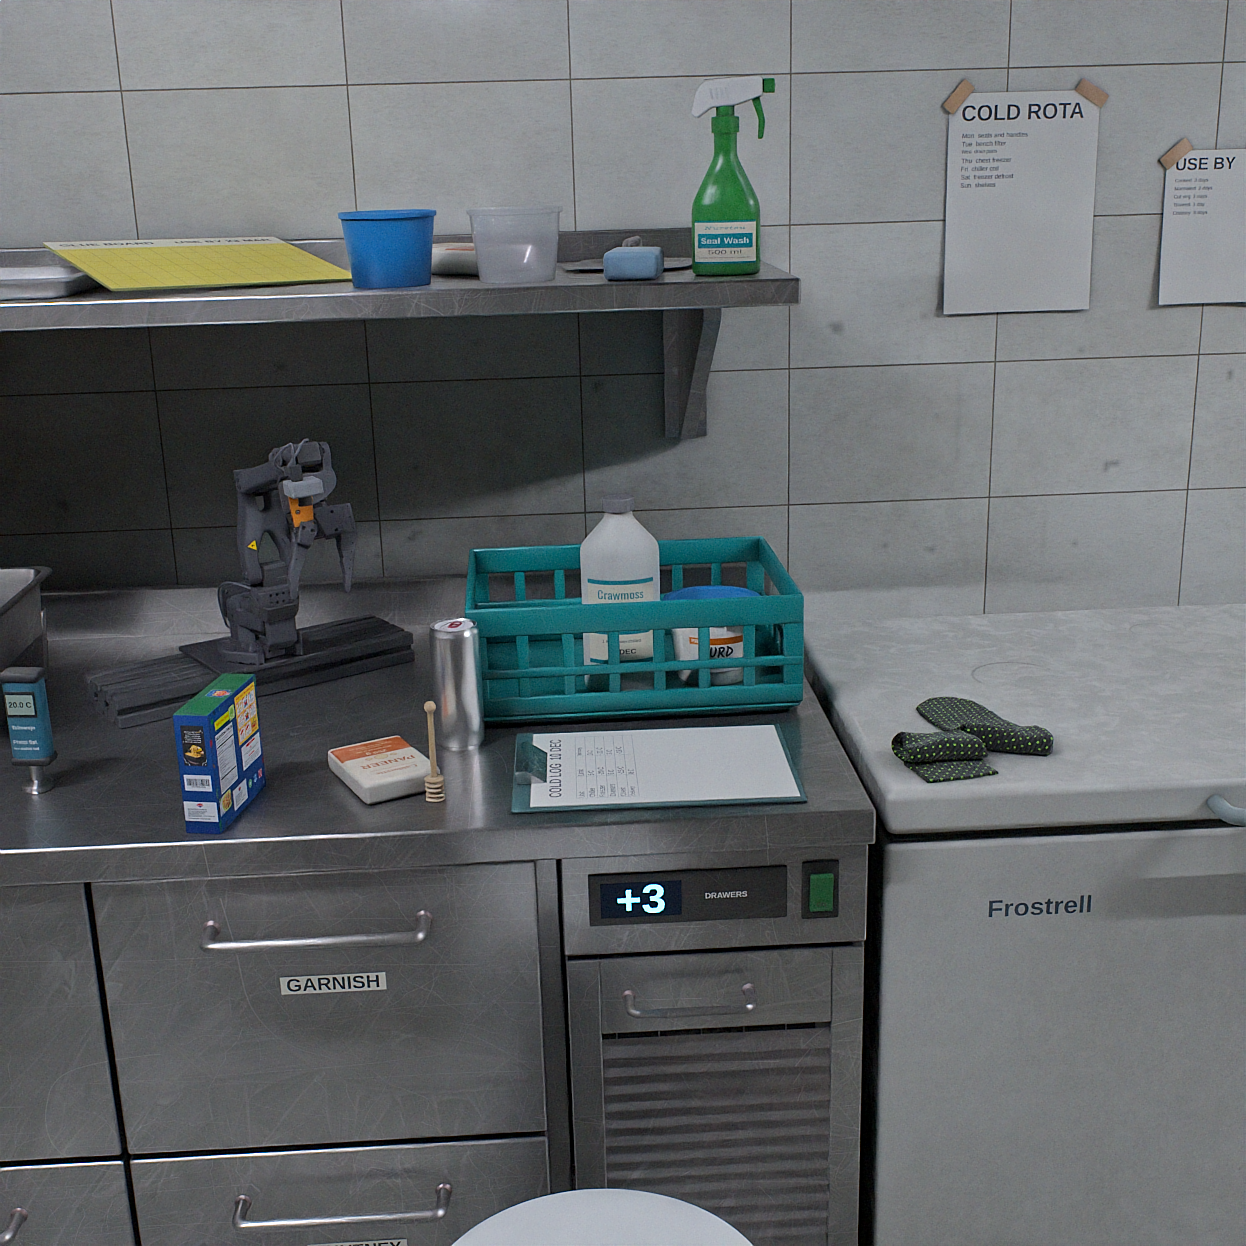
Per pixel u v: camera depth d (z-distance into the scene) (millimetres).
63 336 2160
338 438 2223
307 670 2026
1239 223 2201
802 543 2307
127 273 1844
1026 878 1659
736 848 1604
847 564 2320
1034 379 2254
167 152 2097
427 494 2254
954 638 2111
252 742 1663
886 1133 1743
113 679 1944
